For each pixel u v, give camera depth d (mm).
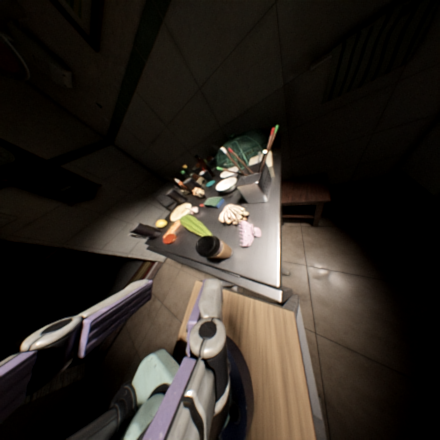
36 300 2942
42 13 514
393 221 650
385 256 577
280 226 283
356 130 621
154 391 193
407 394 361
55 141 879
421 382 362
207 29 451
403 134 591
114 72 643
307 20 390
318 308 571
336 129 637
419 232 574
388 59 393
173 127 853
